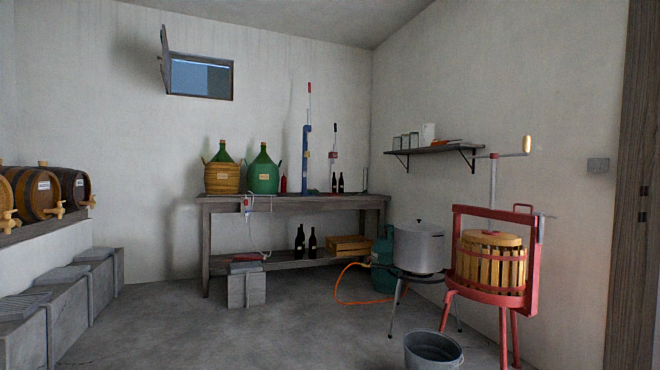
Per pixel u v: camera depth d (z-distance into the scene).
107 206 2.490
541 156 1.544
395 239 1.956
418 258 1.823
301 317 2.051
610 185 1.268
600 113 1.303
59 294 1.561
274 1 2.385
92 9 2.381
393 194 2.884
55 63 2.317
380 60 3.134
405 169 2.696
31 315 1.334
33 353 1.324
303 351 1.661
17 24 2.225
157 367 1.500
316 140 3.116
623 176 1.218
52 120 2.330
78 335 1.737
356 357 1.618
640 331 1.205
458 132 2.090
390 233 2.479
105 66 2.432
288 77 2.974
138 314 2.042
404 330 1.909
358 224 3.349
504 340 1.263
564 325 1.436
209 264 2.444
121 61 2.469
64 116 2.355
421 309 2.213
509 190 1.716
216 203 2.313
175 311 2.097
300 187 3.082
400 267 1.899
